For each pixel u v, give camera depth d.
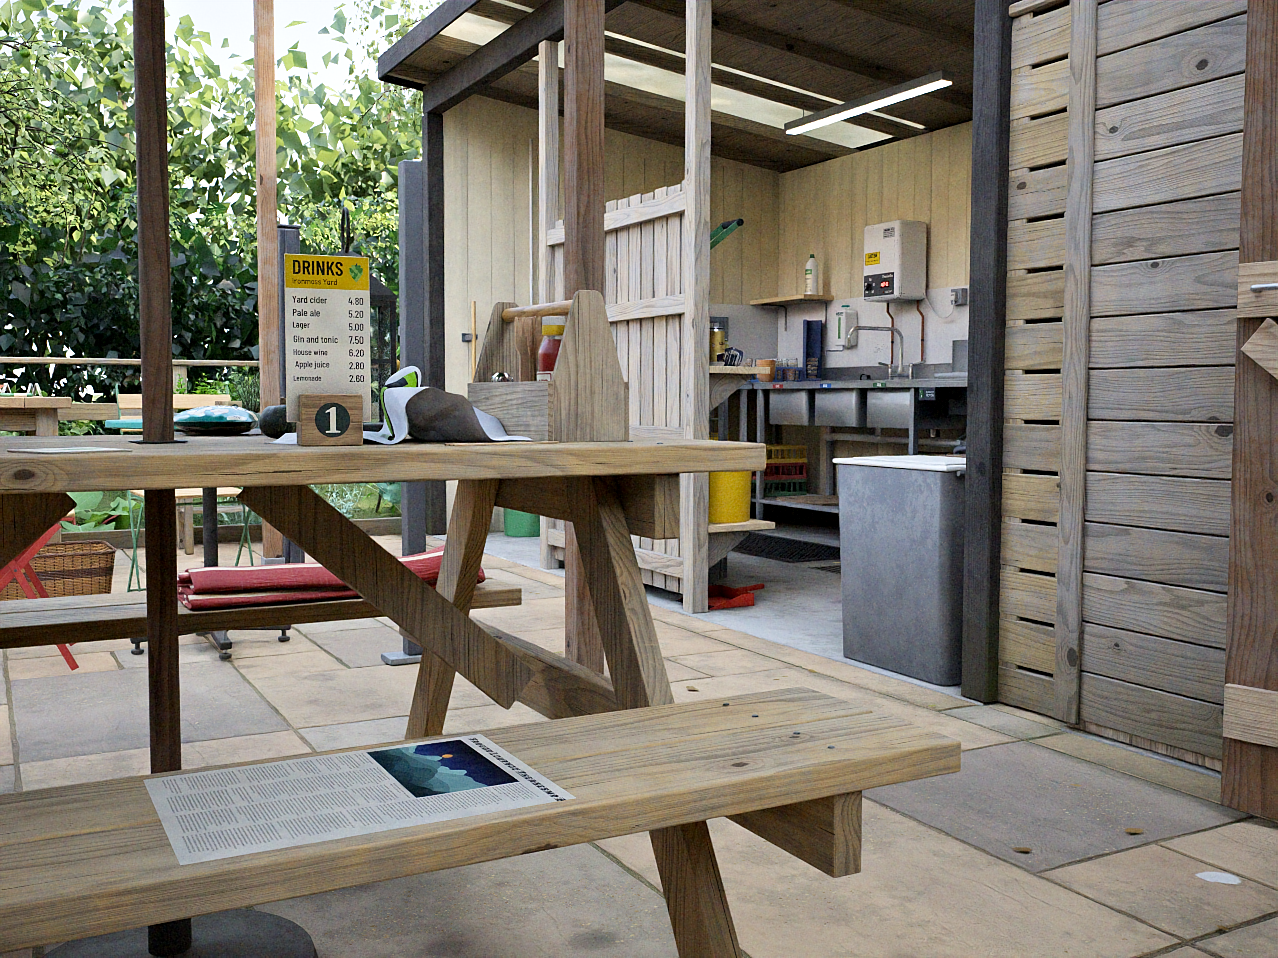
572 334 1.596
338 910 1.908
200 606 2.048
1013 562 3.157
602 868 2.084
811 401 7.061
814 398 7.070
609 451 1.475
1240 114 2.512
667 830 1.449
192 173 22.014
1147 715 2.755
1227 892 1.985
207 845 0.976
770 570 5.705
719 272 7.959
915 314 6.998
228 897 0.932
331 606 2.147
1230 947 1.787
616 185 7.566
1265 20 2.225
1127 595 2.792
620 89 6.853
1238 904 1.938
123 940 1.665
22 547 1.490
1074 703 2.923
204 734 2.909
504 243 7.236
